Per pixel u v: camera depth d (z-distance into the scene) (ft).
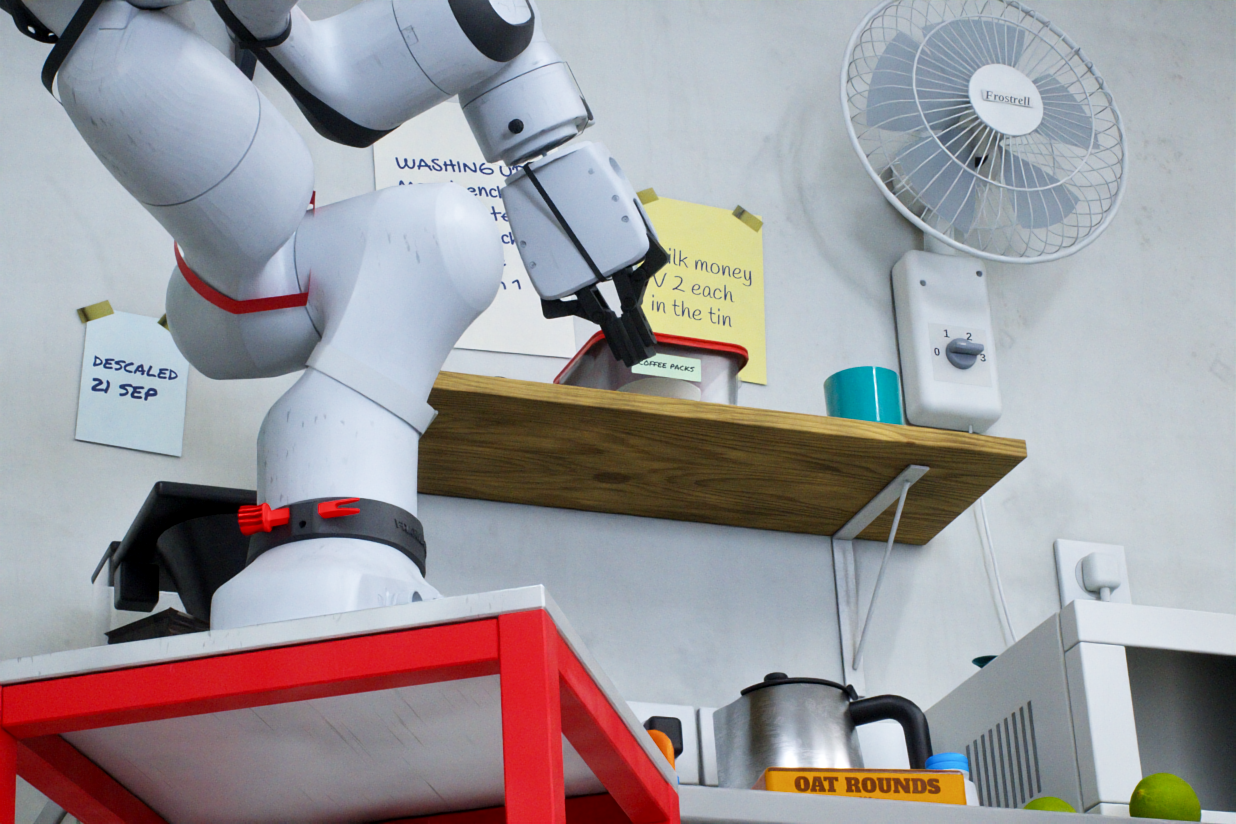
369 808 7.023
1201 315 11.561
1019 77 10.783
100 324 9.857
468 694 6.369
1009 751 9.474
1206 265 11.676
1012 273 11.317
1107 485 11.057
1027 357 11.175
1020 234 11.410
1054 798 8.815
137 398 9.792
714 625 10.215
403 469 6.798
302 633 6.051
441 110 10.694
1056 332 11.273
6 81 10.125
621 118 10.973
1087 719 9.046
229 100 6.449
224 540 8.572
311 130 10.475
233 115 6.459
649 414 9.557
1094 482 11.042
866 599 10.476
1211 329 11.549
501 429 9.601
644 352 7.746
